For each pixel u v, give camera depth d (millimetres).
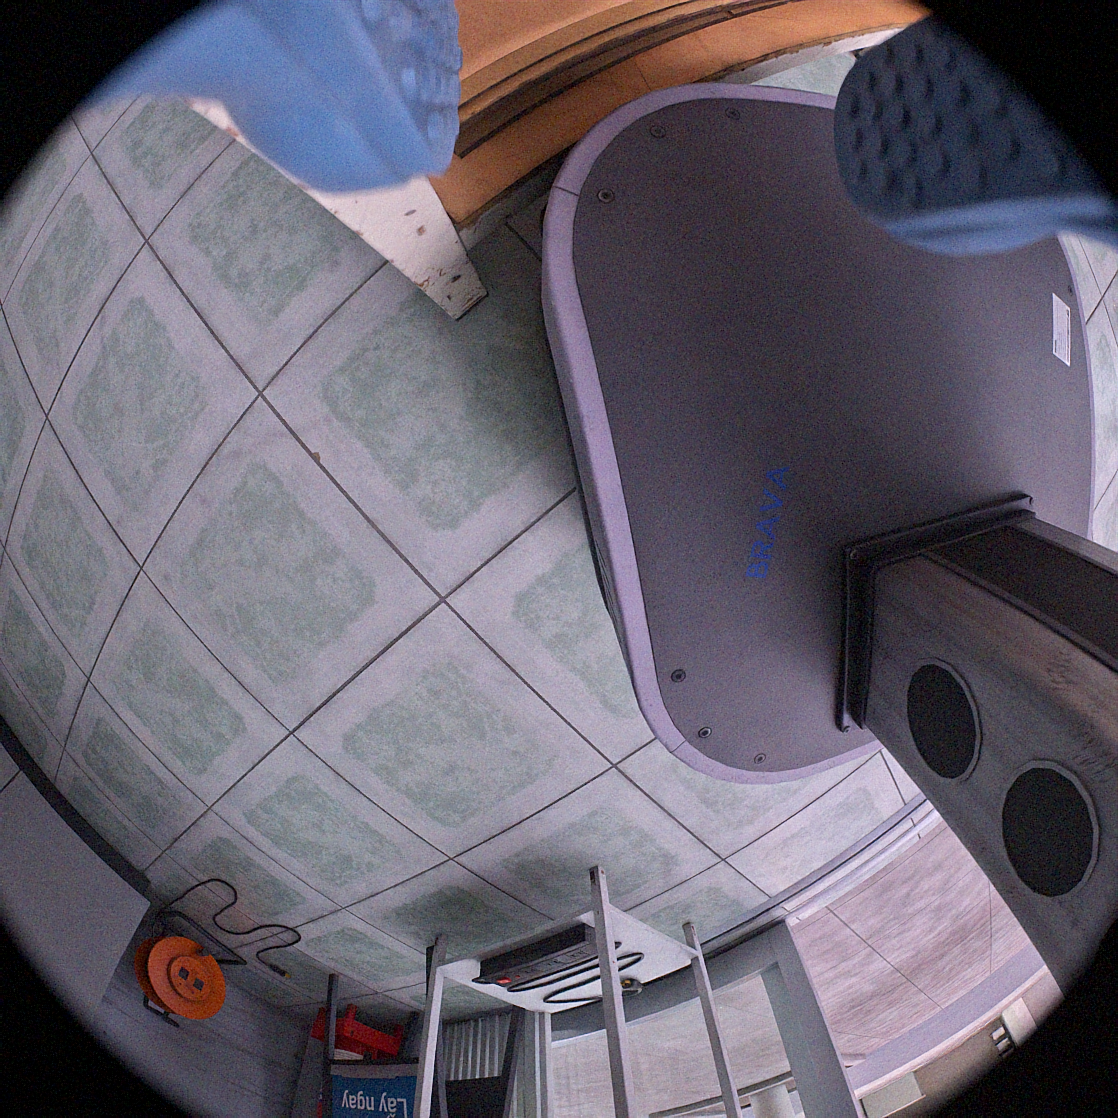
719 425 231
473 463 488
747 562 253
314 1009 921
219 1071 587
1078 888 76
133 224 360
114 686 559
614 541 248
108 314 396
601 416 229
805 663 275
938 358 219
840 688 280
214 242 390
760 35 191
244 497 485
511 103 211
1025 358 216
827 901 771
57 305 375
